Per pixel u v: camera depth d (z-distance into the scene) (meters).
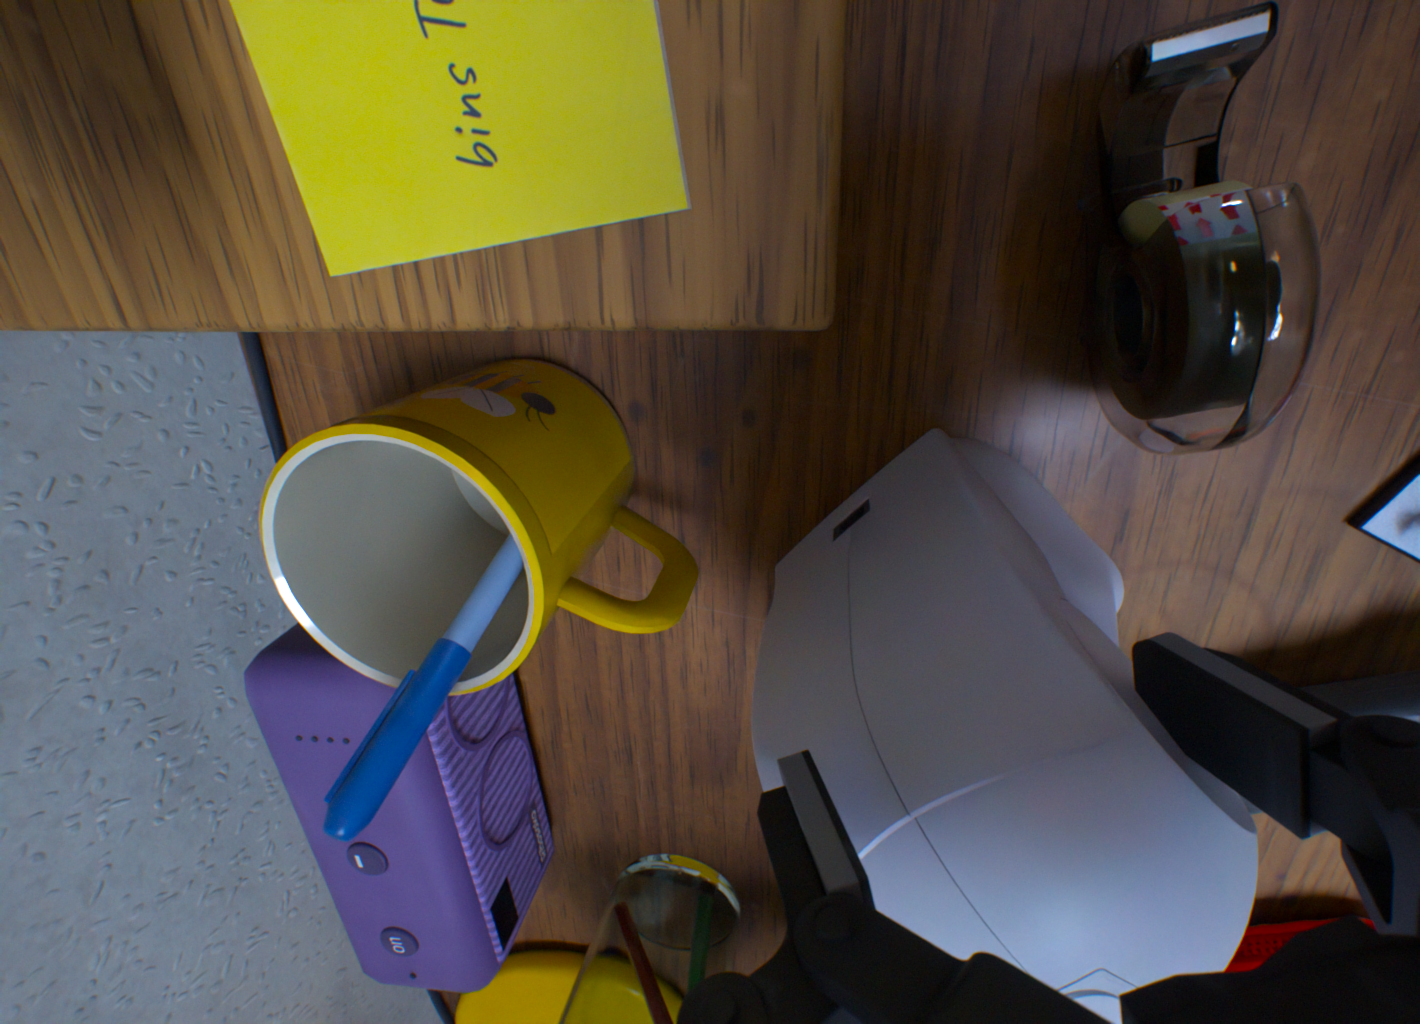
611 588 0.282
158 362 0.265
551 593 0.180
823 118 0.117
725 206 0.125
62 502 0.234
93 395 0.242
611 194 0.124
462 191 0.128
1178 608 0.246
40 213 0.147
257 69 0.125
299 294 0.145
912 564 0.169
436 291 0.140
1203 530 0.234
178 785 0.281
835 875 0.106
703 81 0.117
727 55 0.115
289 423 0.275
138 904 0.267
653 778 0.321
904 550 0.178
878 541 0.196
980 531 0.158
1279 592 0.238
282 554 0.184
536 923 0.379
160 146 0.137
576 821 0.341
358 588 0.208
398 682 0.193
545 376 0.226
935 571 0.158
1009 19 0.186
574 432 0.210
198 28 0.127
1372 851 0.105
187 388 0.277
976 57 0.191
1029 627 0.135
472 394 0.193
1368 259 0.195
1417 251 0.193
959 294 0.216
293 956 0.348
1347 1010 0.073
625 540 0.272
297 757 0.232
